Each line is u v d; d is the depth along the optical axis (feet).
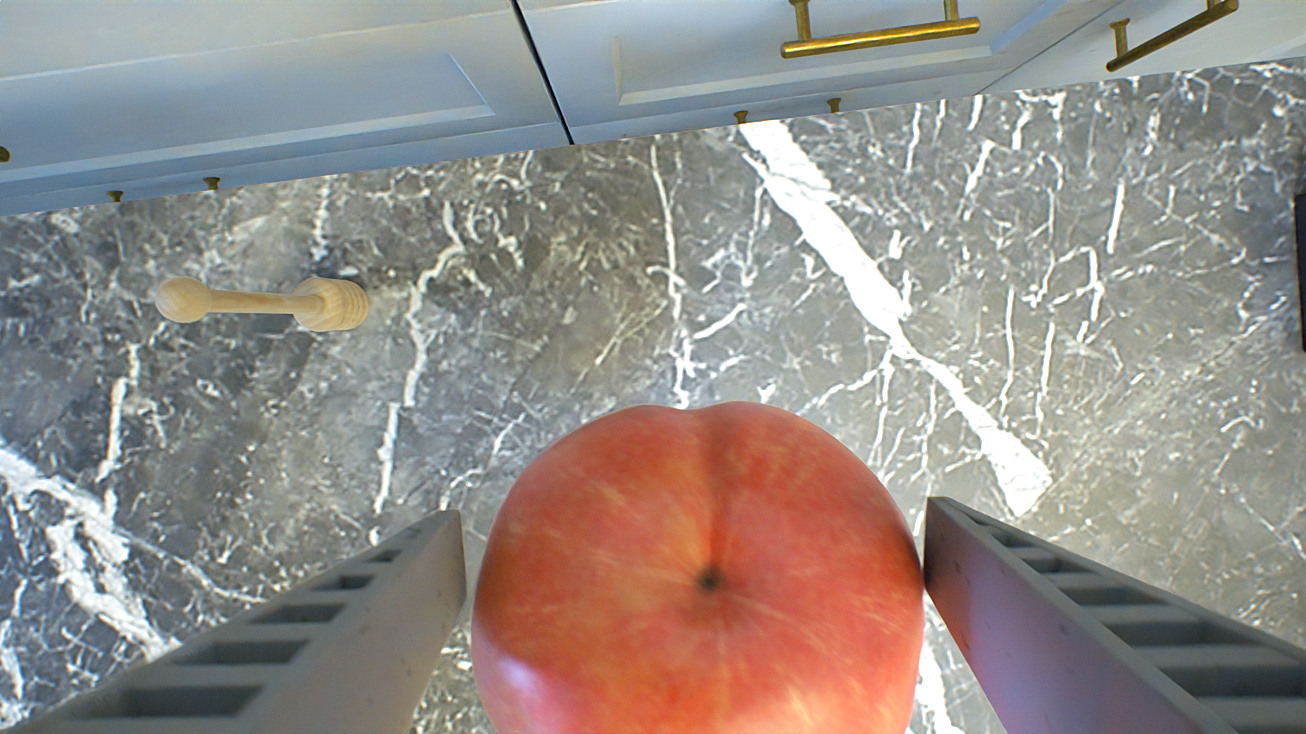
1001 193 0.966
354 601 0.297
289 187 0.947
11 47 1.252
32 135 1.767
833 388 0.980
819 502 0.374
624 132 2.427
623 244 0.961
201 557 0.979
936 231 0.968
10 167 1.990
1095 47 2.269
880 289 0.972
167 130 1.869
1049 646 0.276
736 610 0.349
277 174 2.369
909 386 0.982
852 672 0.345
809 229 0.964
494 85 1.797
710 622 0.346
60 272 0.948
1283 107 0.965
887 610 0.362
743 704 0.330
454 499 0.980
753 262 0.966
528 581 0.366
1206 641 0.259
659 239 0.961
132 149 1.984
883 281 0.971
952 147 0.960
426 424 0.972
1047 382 0.985
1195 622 0.259
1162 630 0.260
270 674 0.244
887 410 0.984
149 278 0.951
